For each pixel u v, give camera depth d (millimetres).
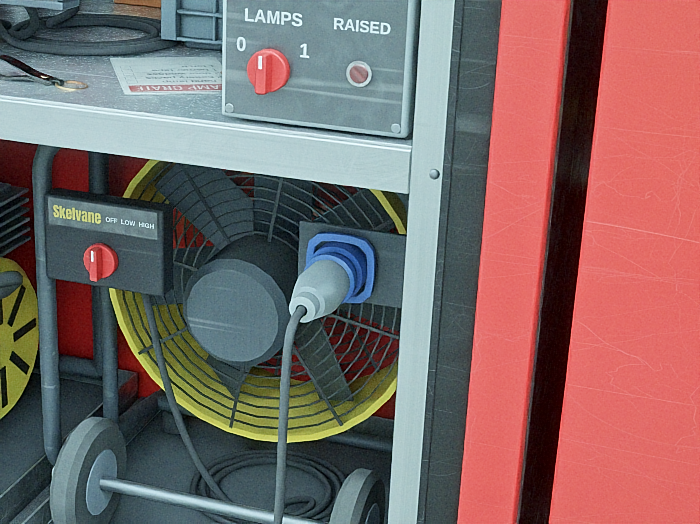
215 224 1592
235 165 1085
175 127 1090
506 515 1037
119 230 1402
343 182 1061
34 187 1424
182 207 1590
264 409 1656
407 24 1008
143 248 1401
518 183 944
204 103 1134
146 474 1708
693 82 884
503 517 1038
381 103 1034
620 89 900
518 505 1059
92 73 1224
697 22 870
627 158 914
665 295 939
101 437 1522
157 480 1695
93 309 1844
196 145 1090
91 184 1776
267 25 1041
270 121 1070
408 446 1123
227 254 1459
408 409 1112
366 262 1320
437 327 1010
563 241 1076
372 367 1827
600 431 989
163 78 1207
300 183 1562
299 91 1052
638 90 897
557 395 1222
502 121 933
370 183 1054
